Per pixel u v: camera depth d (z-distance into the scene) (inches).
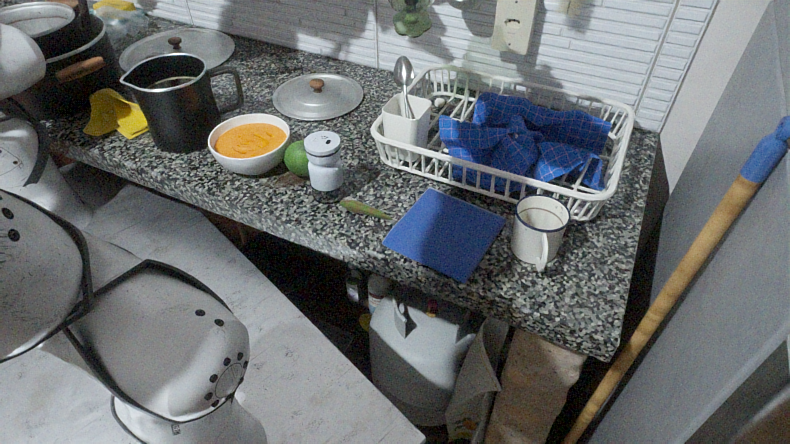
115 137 41.05
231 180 36.96
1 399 30.36
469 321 52.93
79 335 16.56
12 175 35.53
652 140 40.18
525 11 37.72
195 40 52.74
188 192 37.10
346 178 37.03
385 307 56.45
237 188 36.29
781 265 16.20
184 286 17.91
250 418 27.48
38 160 36.36
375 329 55.54
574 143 37.90
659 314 26.46
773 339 15.23
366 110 43.78
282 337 33.26
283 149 36.20
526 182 31.93
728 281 20.48
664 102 39.10
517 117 36.97
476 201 35.08
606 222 33.47
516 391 36.38
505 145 34.74
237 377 17.25
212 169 37.92
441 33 43.69
